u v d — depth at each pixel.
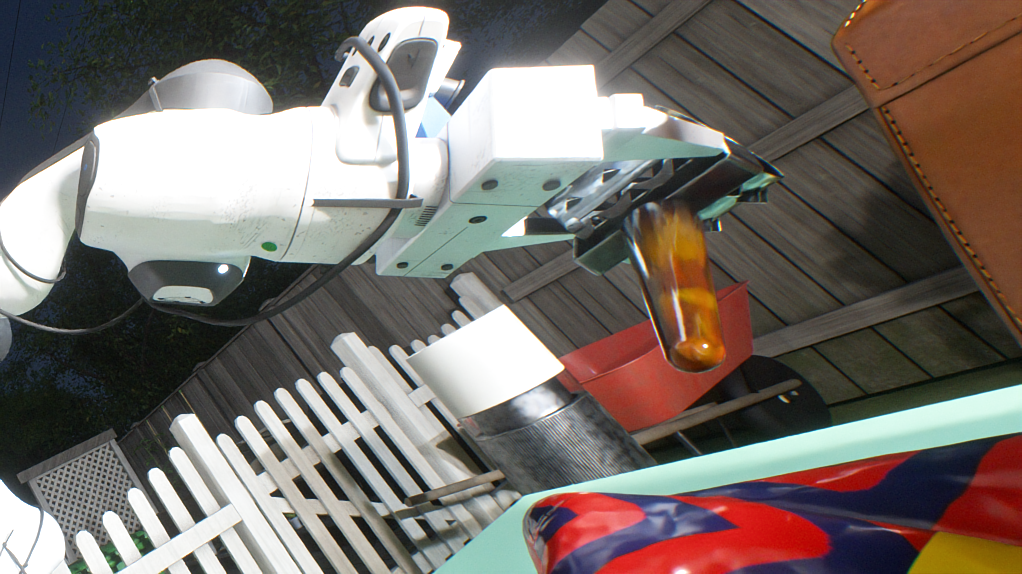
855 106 1.754
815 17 1.780
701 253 0.203
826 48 1.782
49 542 0.744
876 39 0.207
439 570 0.445
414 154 0.275
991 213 0.191
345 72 0.288
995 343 1.710
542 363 1.205
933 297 1.754
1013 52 0.179
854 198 1.835
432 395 2.423
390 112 0.260
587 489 0.440
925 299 1.767
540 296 2.675
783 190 1.952
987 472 0.119
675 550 0.118
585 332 2.574
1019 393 0.272
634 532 0.127
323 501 2.106
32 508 0.772
